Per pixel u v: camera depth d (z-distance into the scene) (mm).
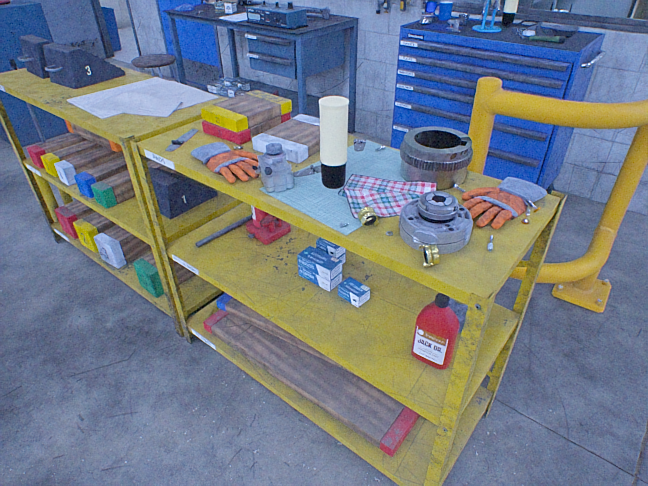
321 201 1149
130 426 1677
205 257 1653
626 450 1586
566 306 2167
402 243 1002
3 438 1642
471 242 1003
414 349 1254
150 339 2020
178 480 1515
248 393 1788
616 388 1792
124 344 1998
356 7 3378
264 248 1694
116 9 7370
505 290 2262
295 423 1681
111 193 1918
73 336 2039
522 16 2741
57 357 1942
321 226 1060
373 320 1390
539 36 2314
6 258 2509
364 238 1019
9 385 1828
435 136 1261
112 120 1621
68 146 2246
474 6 2920
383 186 1207
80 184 1994
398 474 1406
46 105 1767
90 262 2474
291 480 1512
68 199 2760
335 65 3483
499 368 1571
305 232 1777
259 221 1737
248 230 1779
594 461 1555
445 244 953
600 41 2396
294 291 1500
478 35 2454
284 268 1597
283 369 1678
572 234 2649
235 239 1743
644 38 2408
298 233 1772
